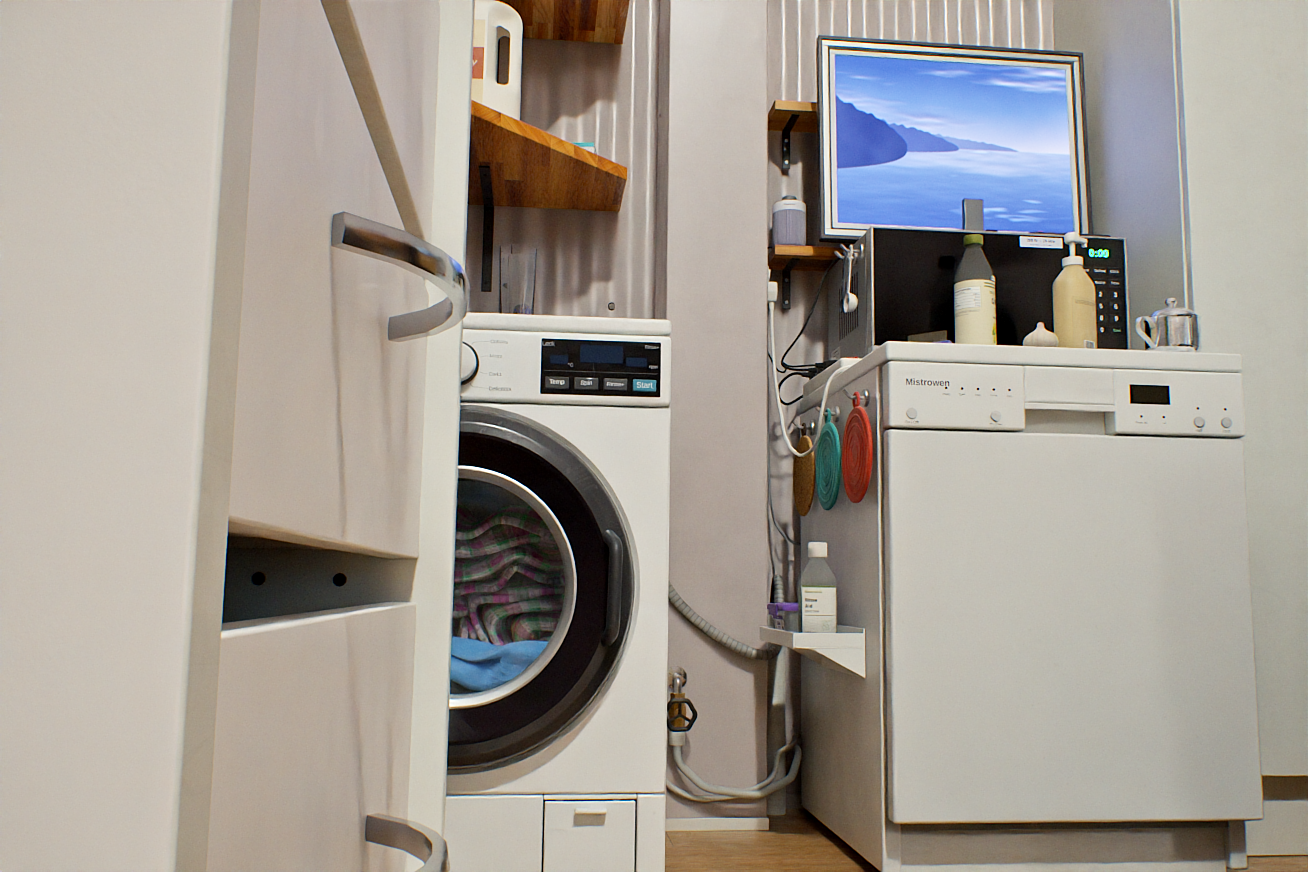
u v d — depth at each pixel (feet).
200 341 0.477
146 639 0.459
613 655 5.109
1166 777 5.731
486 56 6.887
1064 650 5.757
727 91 7.599
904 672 5.654
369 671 1.362
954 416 5.832
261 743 0.826
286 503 0.887
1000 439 5.864
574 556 5.187
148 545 0.464
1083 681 5.747
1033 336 6.100
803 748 7.411
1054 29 8.621
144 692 0.457
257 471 0.792
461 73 2.015
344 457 1.146
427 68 1.827
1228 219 6.795
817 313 8.215
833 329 7.820
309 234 0.946
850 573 6.417
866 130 7.700
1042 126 7.850
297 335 0.910
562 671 5.081
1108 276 7.132
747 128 7.581
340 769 1.173
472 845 5.060
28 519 0.460
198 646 0.475
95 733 0.453
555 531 5.201
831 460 6.596
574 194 7.728
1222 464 5.980
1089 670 5.758
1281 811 6.515
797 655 7.837
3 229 0.474
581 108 8.217
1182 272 6.804
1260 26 6.986
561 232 8.029
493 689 5.096
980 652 5.709
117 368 0.472
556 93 8.176
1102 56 7.861
